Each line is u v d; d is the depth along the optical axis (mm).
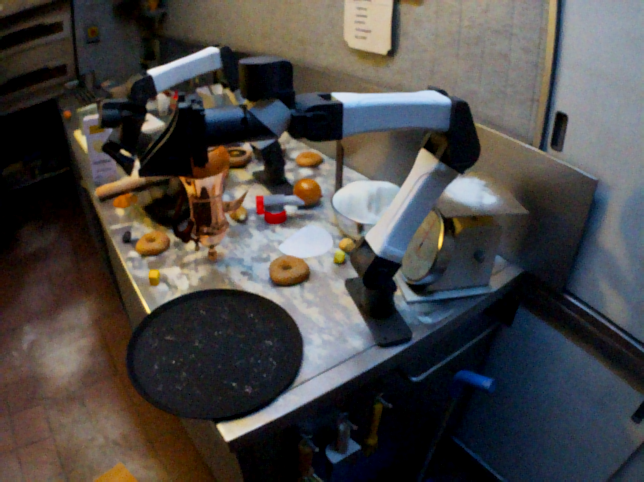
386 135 1269
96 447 1517
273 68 561
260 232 1139
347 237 1122
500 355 1201
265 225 1167
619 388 858
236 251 1070
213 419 681
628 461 869
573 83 757
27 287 2332
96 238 2212
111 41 2815
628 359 809
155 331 841
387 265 800
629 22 580
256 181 1381
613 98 689
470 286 940
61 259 2578
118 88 2670
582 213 822
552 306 980
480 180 916
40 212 3109
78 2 2481
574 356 969
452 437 1483
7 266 2503
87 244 2722
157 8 2527
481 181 911
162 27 2709
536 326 1059
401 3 1074
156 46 2765
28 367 1821
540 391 1097
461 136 678
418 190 742
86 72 2732
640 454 831
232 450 666
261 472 835
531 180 912
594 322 879
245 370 769
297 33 1512
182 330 847
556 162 839
